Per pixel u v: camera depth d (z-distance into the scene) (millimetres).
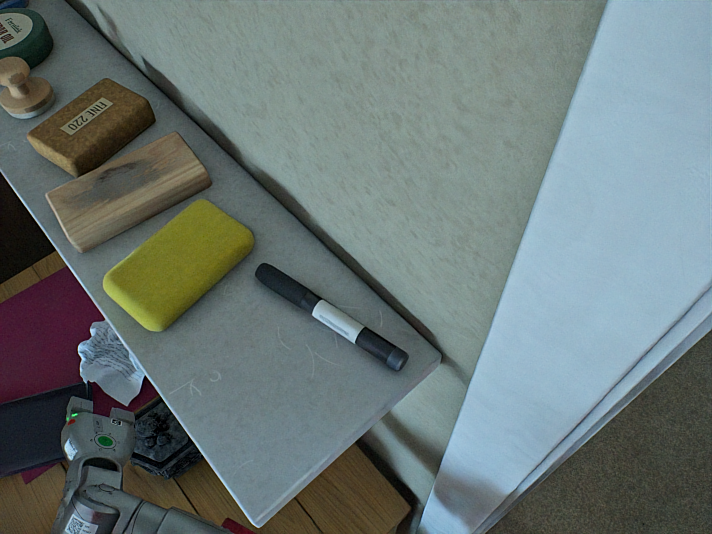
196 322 423
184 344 413
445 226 293
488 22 190
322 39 278
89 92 533
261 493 354
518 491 453
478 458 437
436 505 660
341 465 845
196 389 394
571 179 181
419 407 530
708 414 1597
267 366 401
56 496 838
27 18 605
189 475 846
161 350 411
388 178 310
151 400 914
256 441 372
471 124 228
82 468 619
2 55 572
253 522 346
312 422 377
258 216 476
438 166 265
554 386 284
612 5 136
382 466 891
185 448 792
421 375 395
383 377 393
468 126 230
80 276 450
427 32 216
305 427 376
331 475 838
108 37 615
